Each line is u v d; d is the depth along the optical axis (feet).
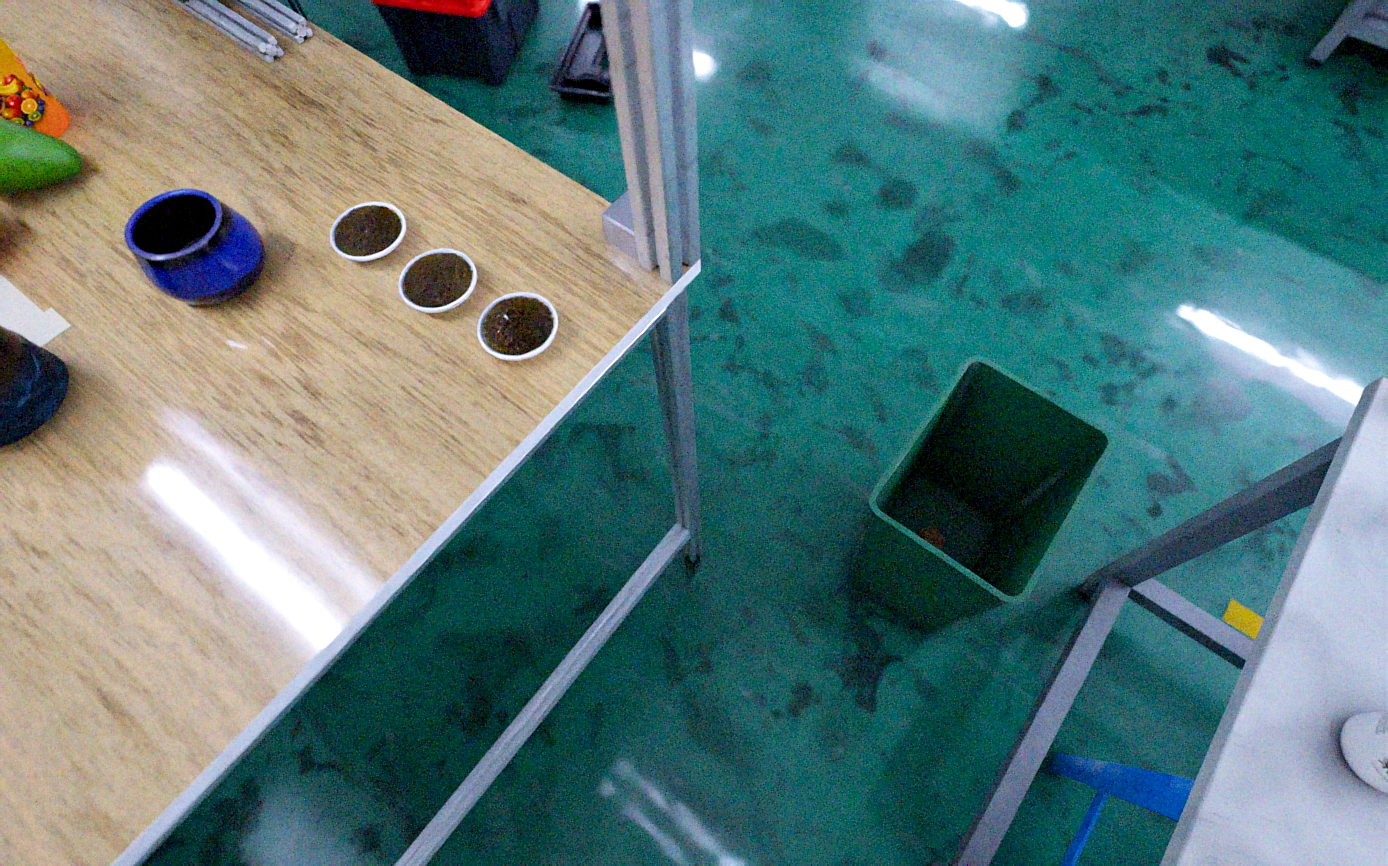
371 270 2.098
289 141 2.328
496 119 6.608
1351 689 2.130
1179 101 6.675
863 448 5.144
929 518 4.897
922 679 4.459
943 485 4.945
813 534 4.869
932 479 4.978
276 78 2.458
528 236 2.150
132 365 1.961
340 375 1.944
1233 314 5.635
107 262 2.115
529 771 4.244
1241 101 6.669
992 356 5.474
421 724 4.359
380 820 4.137
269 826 4.129
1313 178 6.249
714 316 5.642
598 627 3.909
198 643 1.639
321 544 1.738
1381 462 2.445
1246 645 4.069
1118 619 4.613
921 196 6.177
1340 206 6.109
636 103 1.585
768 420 5.244
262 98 2.416
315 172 2.268
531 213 2.189
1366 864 1.940
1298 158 6.352
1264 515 3.146
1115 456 5.109
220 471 1.823
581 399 2.070
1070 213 6.090
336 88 2.436
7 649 1.637
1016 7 7.279
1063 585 4.710
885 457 5.113
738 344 5.528
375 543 1.739
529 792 4.196
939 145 6.441
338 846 4.083
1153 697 4.407
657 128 1.569
